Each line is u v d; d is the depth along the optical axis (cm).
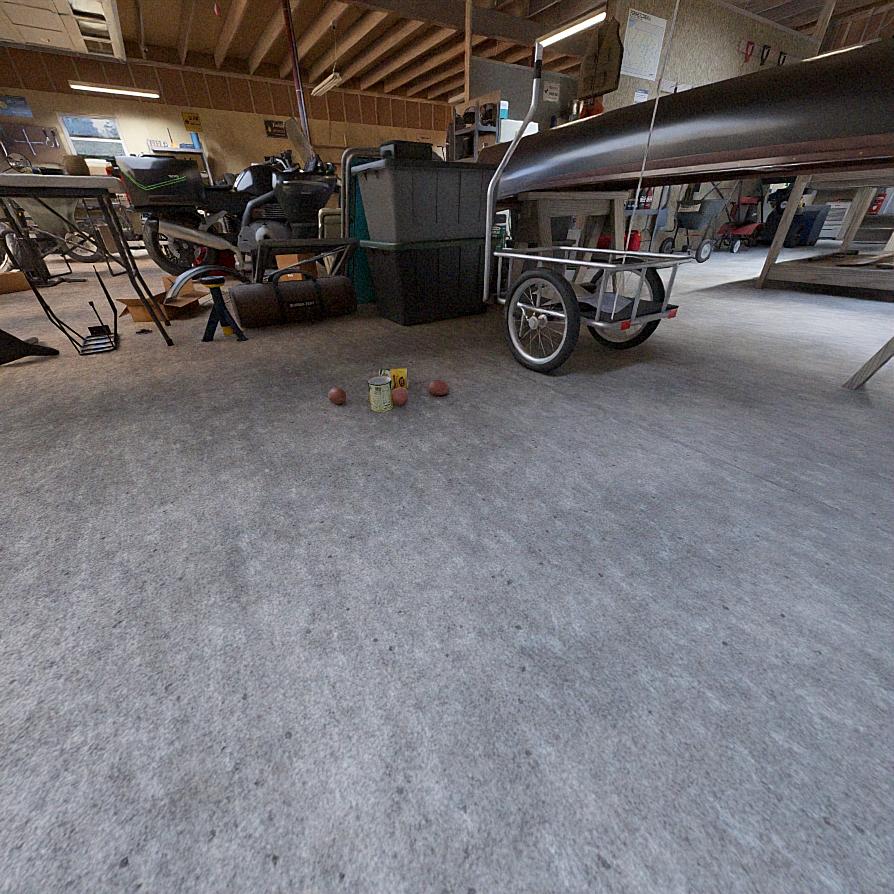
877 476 95.4
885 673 55.8
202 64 776.1
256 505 90.1
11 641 62.4
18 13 496.3
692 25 419.0
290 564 74.7
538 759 47.6
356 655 59.1
